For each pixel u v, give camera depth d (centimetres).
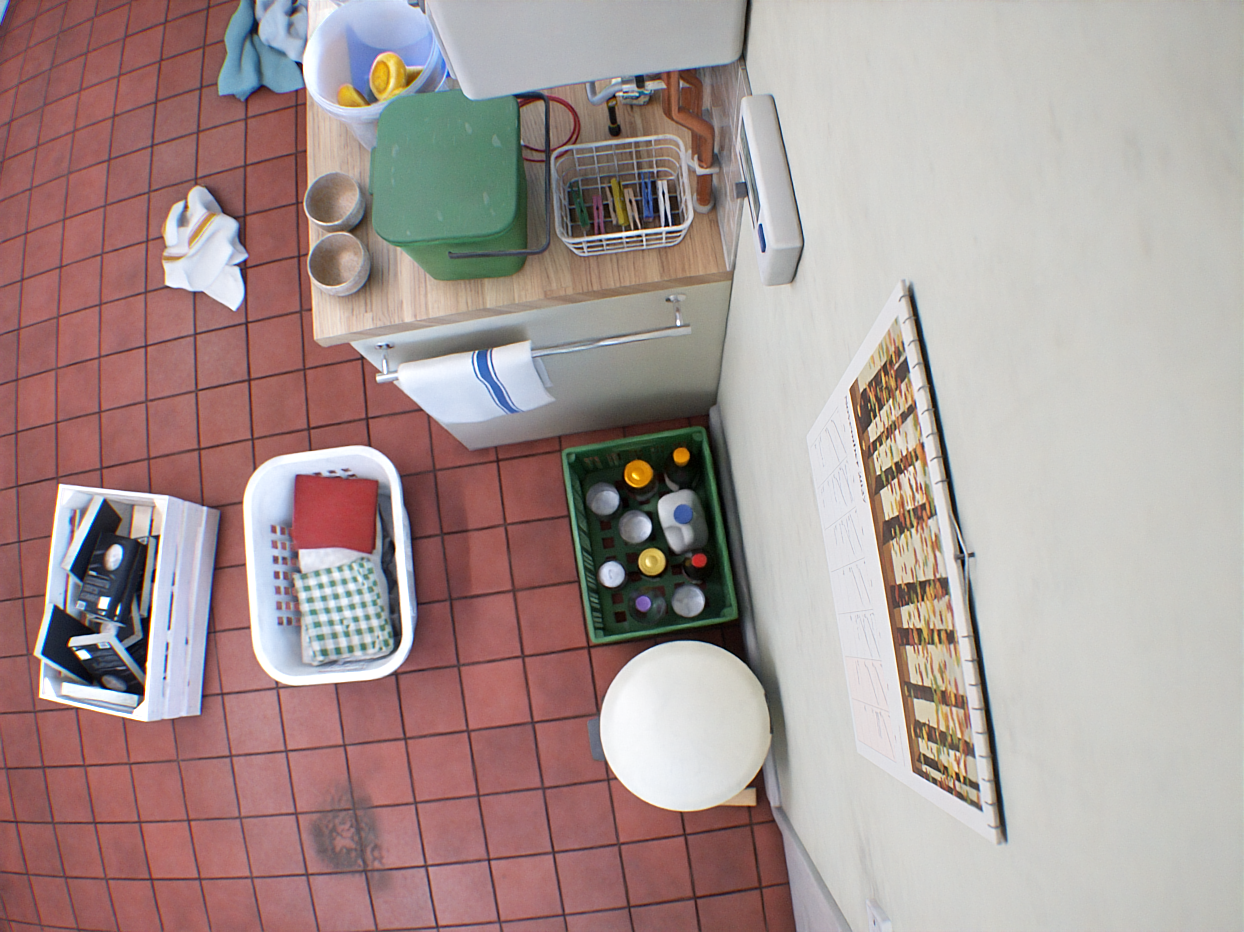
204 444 228.0
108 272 234.9
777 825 215.2
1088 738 35.3
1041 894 42.1
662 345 169.5
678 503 202.9
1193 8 19.9
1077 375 32.3
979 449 44.5
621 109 141.8
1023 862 44.6
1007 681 44.8
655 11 82.2
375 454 200.9
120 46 245.5
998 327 39.4
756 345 126.9
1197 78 20.8
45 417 229.5
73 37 247.0
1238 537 23.2
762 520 155.2
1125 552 30.5
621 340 144.4
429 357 155.2
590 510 224.0
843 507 78.3
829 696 107.2
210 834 214.9
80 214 238.0
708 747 159.4
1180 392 25.4
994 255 38.3
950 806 55.5
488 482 226.4
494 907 212.8
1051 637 38.3
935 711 56.7
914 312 51.6
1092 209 28.7
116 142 240.6
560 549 224.1
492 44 83.3
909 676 62.7
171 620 204.2
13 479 227.3
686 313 154.3
